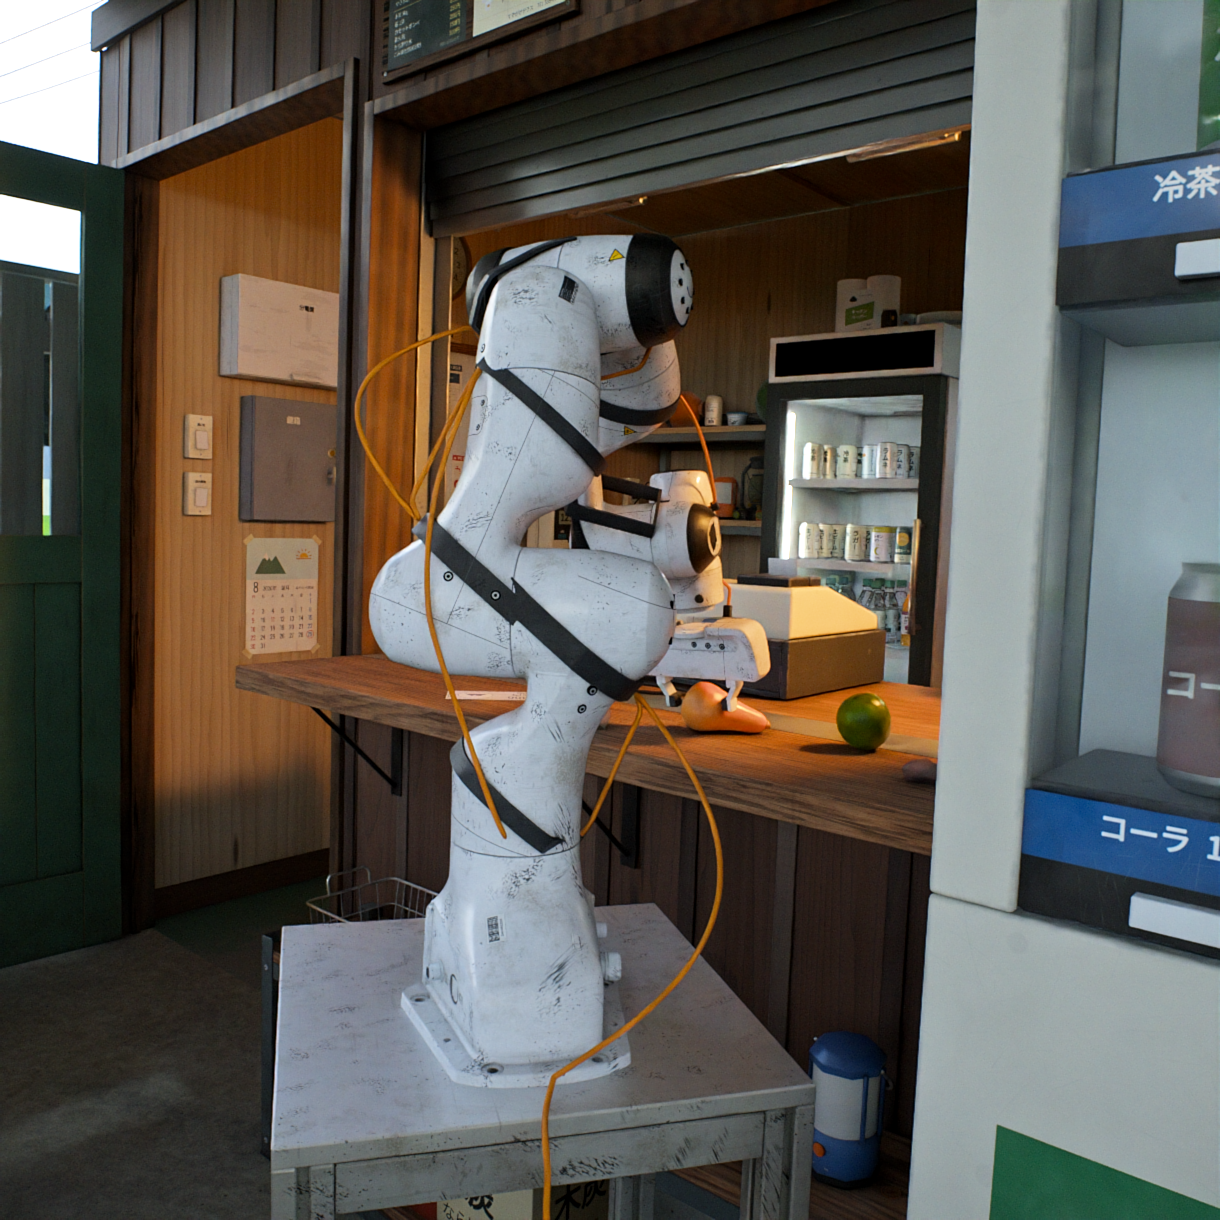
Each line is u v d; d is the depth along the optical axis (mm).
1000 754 585
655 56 1753
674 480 1363
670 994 941
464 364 3759
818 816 1162
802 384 3448
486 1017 797
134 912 2937
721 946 1603
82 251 2687
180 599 3046
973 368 588
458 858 886
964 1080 604
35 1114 2045
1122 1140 548
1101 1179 555
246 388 3153
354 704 1701
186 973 2709
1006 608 581
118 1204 1791
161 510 2984
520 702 1656
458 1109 744
